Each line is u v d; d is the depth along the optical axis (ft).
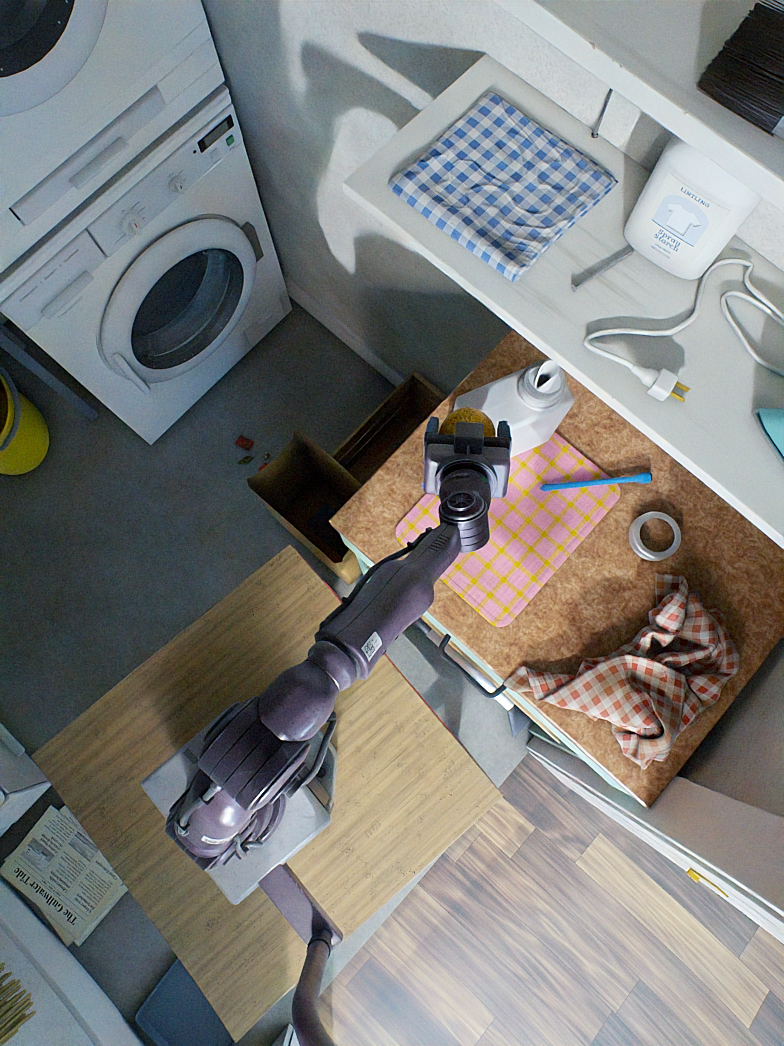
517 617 3.333
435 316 4.974
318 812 2.981
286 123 4.301
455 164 2.565
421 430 3.531
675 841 2.747
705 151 1.440
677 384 2.344
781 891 2.038
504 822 5.897
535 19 1.489
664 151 2.102
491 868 5.818
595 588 3.365
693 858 2.640
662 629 3.182
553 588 3.364
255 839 2.701
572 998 5.606
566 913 5.743
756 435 2.361
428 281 4.628
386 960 5.659
